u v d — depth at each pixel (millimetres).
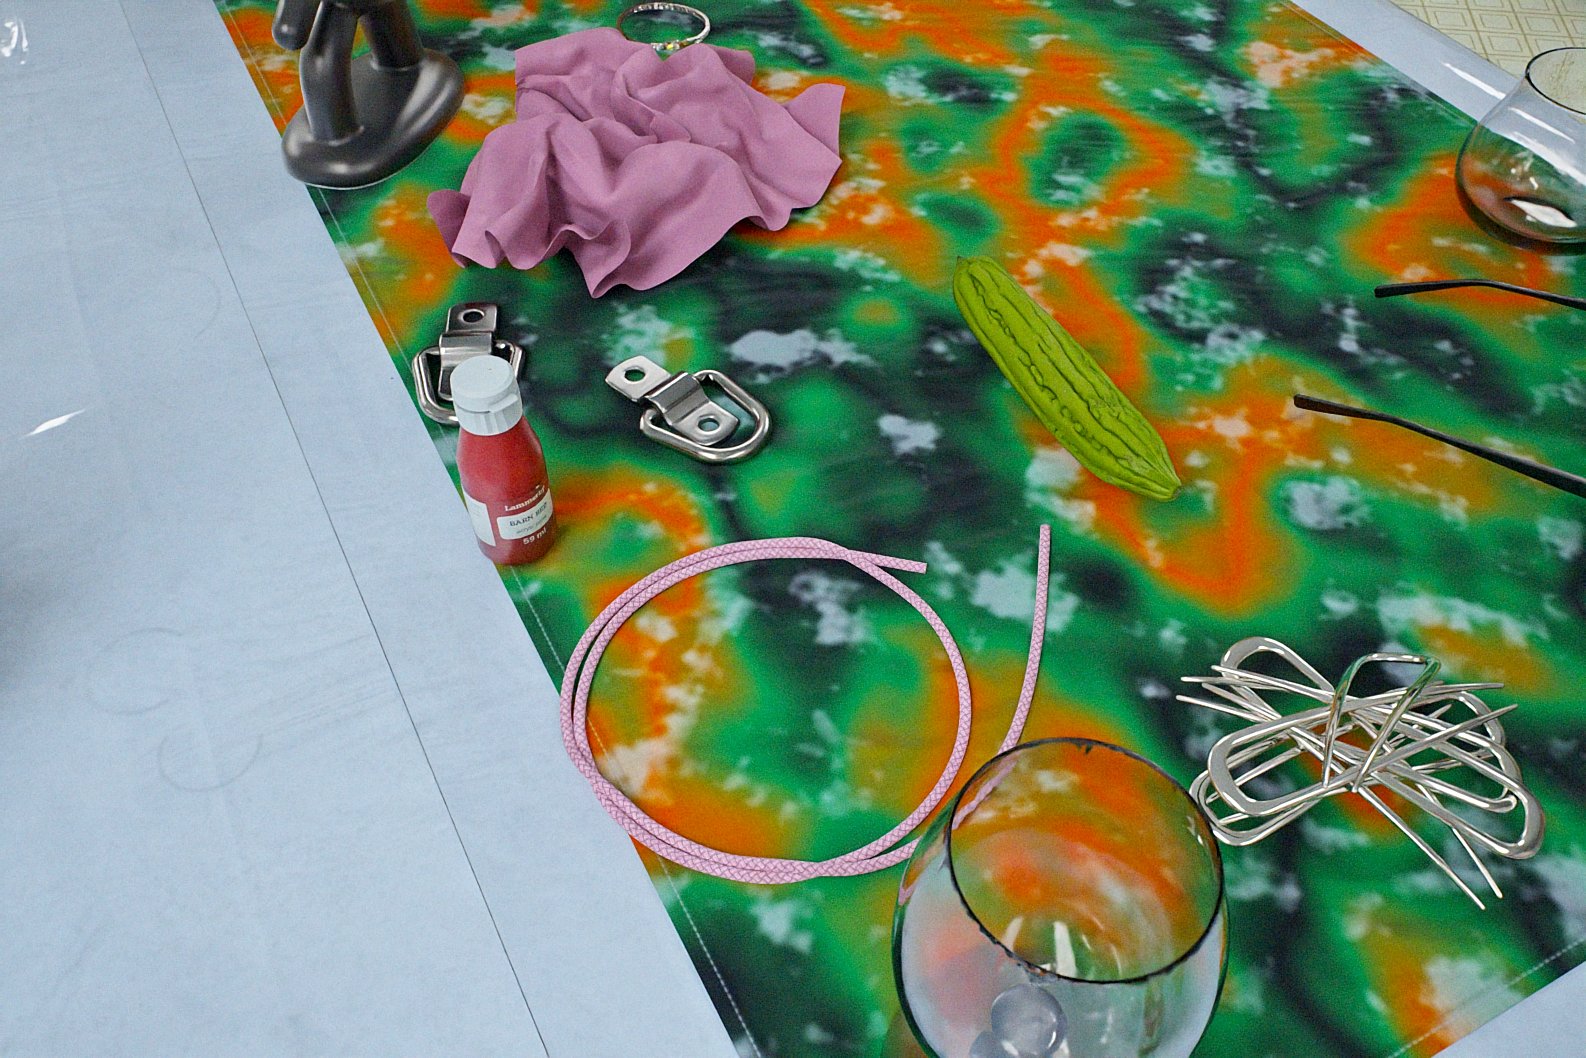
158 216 770
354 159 779
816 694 554
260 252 748
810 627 576
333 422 660
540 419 660
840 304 717
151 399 671
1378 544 607
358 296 724
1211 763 503
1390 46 894
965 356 690
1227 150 811
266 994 473
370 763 534
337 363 689
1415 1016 466
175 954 482
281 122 831
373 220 766
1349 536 610
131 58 880
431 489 631
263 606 586
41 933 488
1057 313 712
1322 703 551
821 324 706
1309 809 511
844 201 778
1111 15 918
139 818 518
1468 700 544
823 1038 461
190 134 823
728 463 635
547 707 551
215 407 667
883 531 612
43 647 571
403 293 723
